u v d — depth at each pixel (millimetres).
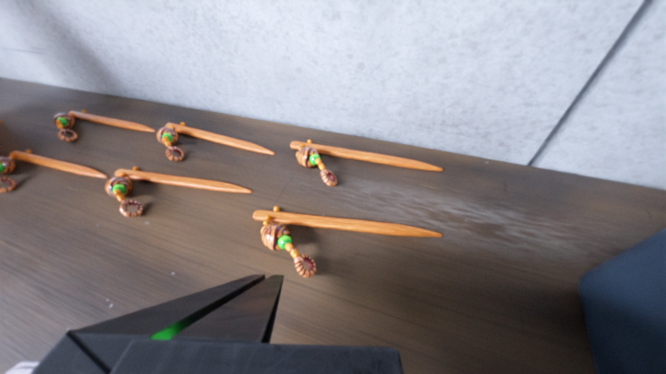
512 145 234
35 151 302
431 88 220
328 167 251
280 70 258
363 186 233
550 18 161
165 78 323
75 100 375
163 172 263
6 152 305
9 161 271
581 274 171
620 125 192
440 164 244
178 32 264
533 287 168
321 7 202
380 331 158
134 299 181
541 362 143
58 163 276
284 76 262
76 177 267
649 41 153
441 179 232
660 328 106
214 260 196
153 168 268
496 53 185
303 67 247
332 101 265
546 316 157
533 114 208
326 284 179
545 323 155
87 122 334
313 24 213
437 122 243
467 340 152
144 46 294
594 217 197
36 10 308
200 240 208
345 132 290
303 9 207
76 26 306
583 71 175
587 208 203
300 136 284
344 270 185
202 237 210
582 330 151
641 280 119
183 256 200
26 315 178
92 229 223
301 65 246
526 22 167
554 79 185
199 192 242
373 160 249
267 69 262
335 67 236
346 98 257
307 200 227
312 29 217
